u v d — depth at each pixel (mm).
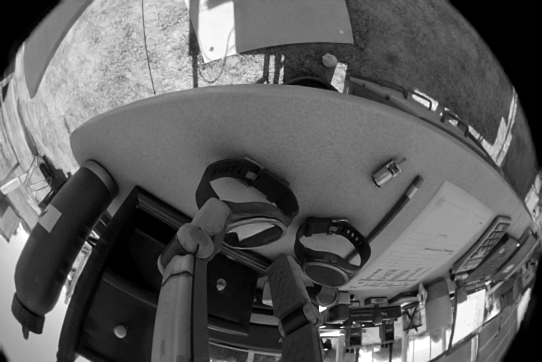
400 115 92
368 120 99
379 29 322
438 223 147
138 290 154
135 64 581
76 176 143
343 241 206
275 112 111
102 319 115
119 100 745
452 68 244
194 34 488
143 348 127
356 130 107
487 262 154
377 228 173
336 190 151
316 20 382
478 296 206
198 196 117
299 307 72
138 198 186
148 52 538
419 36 237
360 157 122
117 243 157
